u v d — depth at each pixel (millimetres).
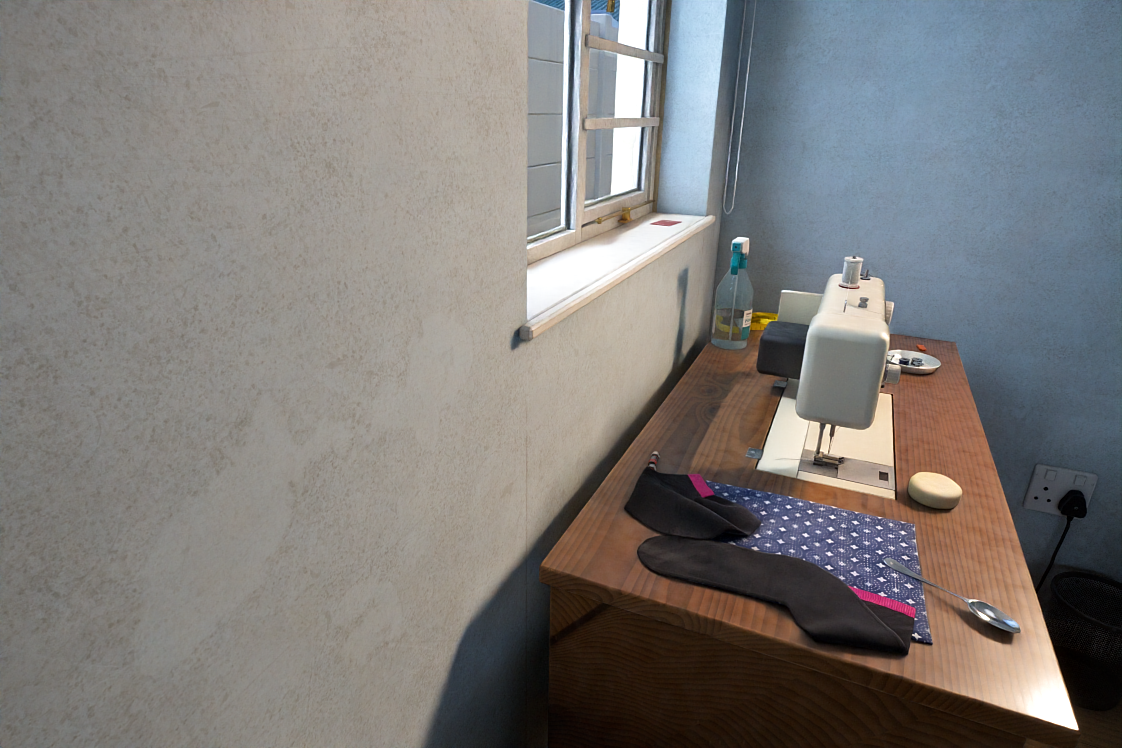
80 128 298
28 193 284
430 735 705
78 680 340
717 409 1141
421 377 578
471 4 553
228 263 380
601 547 776
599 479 1106
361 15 442
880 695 630
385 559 574
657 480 896
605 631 747
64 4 284
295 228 421
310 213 430
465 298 623
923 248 1517
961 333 1540
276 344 423
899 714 628
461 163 579
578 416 961
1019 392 1530
